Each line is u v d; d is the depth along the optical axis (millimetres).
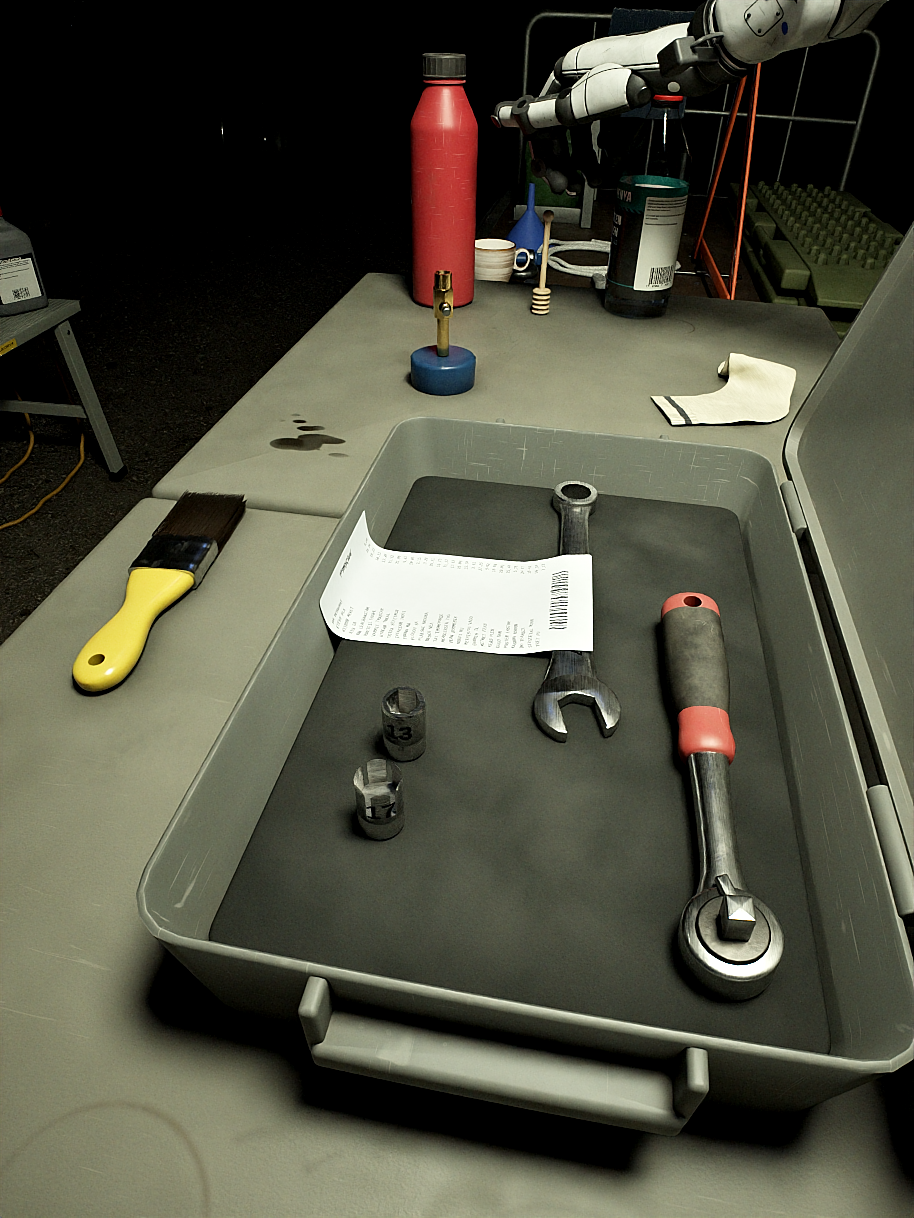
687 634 358
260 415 656
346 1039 223
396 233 4260
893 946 228
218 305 3226
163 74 3457
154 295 3335
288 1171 233
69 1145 236
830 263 1277
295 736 349
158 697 393
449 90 758
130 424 2313
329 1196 228
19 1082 250
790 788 330
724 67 590
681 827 301
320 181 5510
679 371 751
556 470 507
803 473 442
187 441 2236
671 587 424
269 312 3157
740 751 332
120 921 297
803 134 5970
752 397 700
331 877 282
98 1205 224
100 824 332
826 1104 249
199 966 234
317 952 259
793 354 797
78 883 309
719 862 272
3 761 358
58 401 2451
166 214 4627
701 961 243
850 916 257
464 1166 235
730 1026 241
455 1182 232
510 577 428
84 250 3942
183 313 3142
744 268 1543
